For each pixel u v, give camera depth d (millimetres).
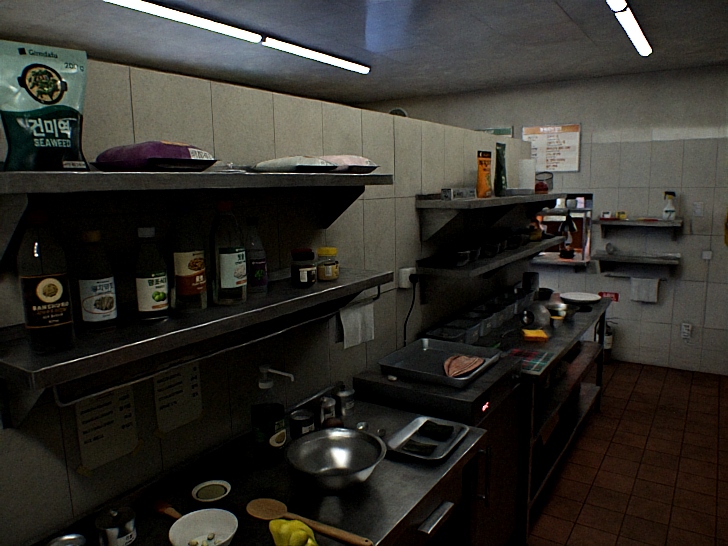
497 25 3183
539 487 2610
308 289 1583
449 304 2931
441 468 1556
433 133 2630
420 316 2653
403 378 2095
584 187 5000
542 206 3894
